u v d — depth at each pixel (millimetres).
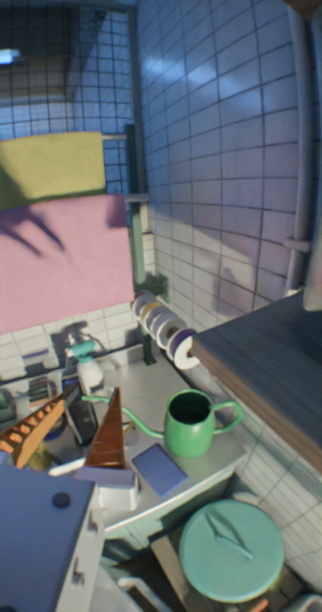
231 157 356
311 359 150
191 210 507
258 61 233
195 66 341
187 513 576
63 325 691
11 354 639
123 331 802
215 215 439
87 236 472
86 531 51
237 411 472
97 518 63
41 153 438
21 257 423
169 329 515
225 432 531
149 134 578
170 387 697
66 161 470
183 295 640
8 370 651
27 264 433
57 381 703
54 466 452
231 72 282
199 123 395
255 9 187
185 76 376
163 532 588
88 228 467
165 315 526
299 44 161
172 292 697
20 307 456
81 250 477
